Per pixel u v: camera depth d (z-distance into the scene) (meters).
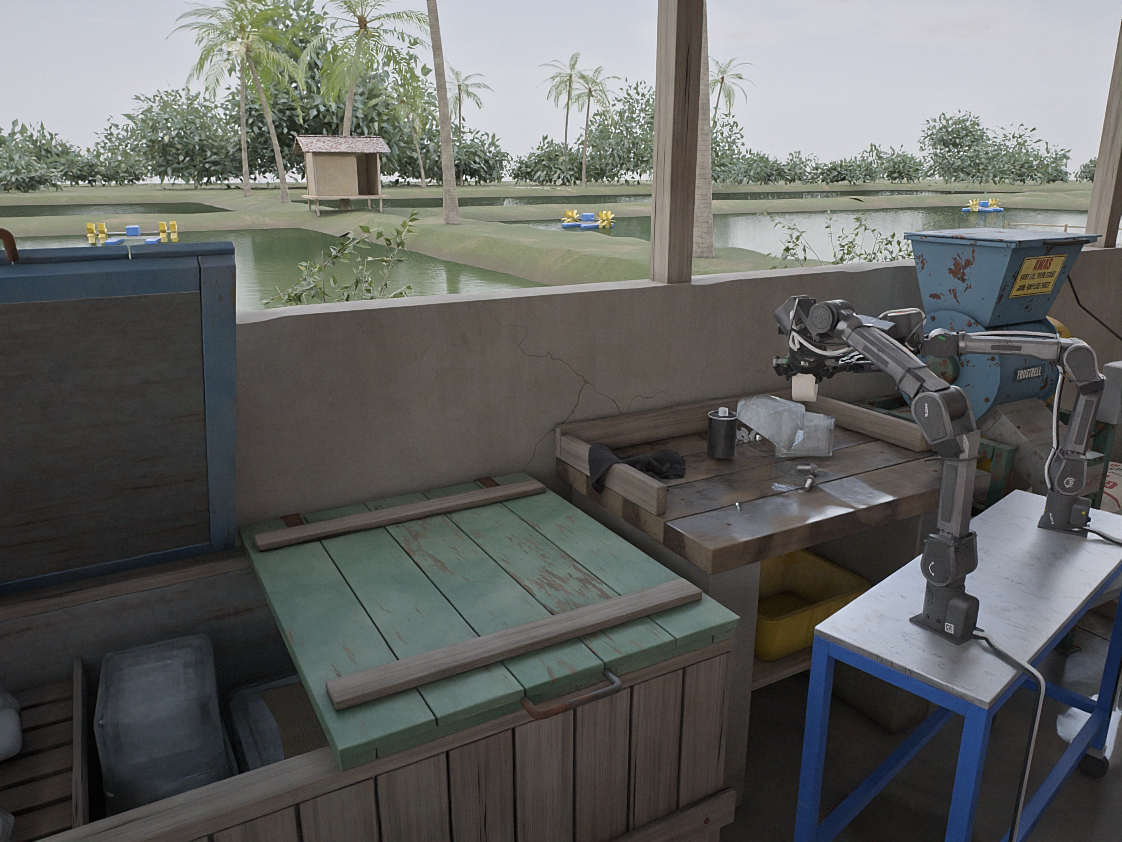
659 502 1.857
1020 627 1.501
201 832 1.078
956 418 1.439
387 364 2.009
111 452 1.450
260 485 1.931
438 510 1.904
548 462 2.312
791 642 2.083
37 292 1.141
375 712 1.211
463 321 2.079
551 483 2.335
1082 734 1.984
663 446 2.337
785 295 2.595
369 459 2.048
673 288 2.377
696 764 1.531
